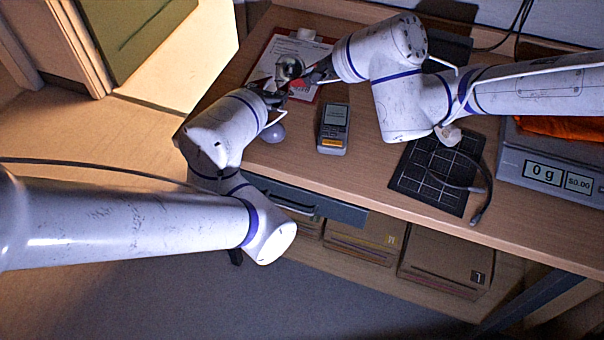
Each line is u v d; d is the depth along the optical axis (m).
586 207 0.912
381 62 0.730
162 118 2.290
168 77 2.504
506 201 0.919
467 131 1.049
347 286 1.708
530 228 0.877
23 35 2.158
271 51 1.235
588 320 1.129
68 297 1.662
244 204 0.652
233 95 0.740
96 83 2.299
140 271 1.736
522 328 1.458
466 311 1.493
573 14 1.118
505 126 0.979
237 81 1.155
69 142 2.172
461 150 1.005
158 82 2.475
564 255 0.839
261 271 1.744
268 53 1.229
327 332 1.593
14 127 2.233
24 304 1.641
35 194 0.341
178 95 2.407
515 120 0.991
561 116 0.986
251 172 1.080
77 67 2.185
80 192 0.384
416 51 0.719
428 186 0.937
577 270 0.843
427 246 1.489
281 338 1.577
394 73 0.723
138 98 2.387
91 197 0.391
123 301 1.656
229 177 0.734
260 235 0.673
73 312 1.625
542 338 1.437
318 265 1.596
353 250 1.573
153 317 1.619
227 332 1.588
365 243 1.488
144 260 1.767
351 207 1.022
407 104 0.728
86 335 1.572
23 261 0.337
